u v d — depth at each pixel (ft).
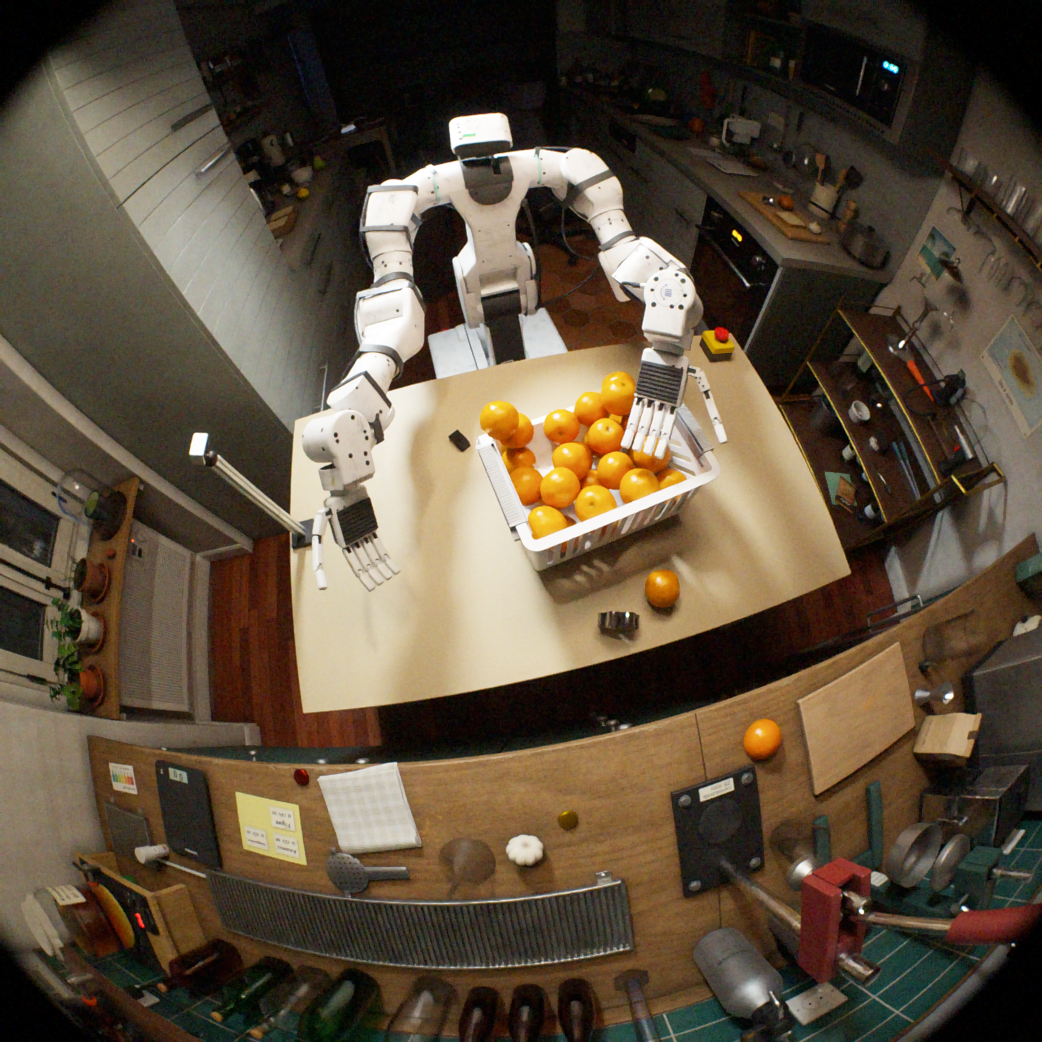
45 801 1.208
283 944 1.428
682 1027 0.889
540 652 2.544
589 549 2.633
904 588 4.439
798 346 4.797
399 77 10.942
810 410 5.399
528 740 3.251
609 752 1.934
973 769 1.210
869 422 4.119
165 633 4.157
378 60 9.575
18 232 0.787
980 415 2.605
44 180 0.656
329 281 5.433
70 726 1.854
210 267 2.405
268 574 5.629
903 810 1.448
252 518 5.261
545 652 2.542
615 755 1.925
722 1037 0.687
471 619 2.653
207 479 4.197
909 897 0.746
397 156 11.608
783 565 2.597
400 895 1.666
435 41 9.422
